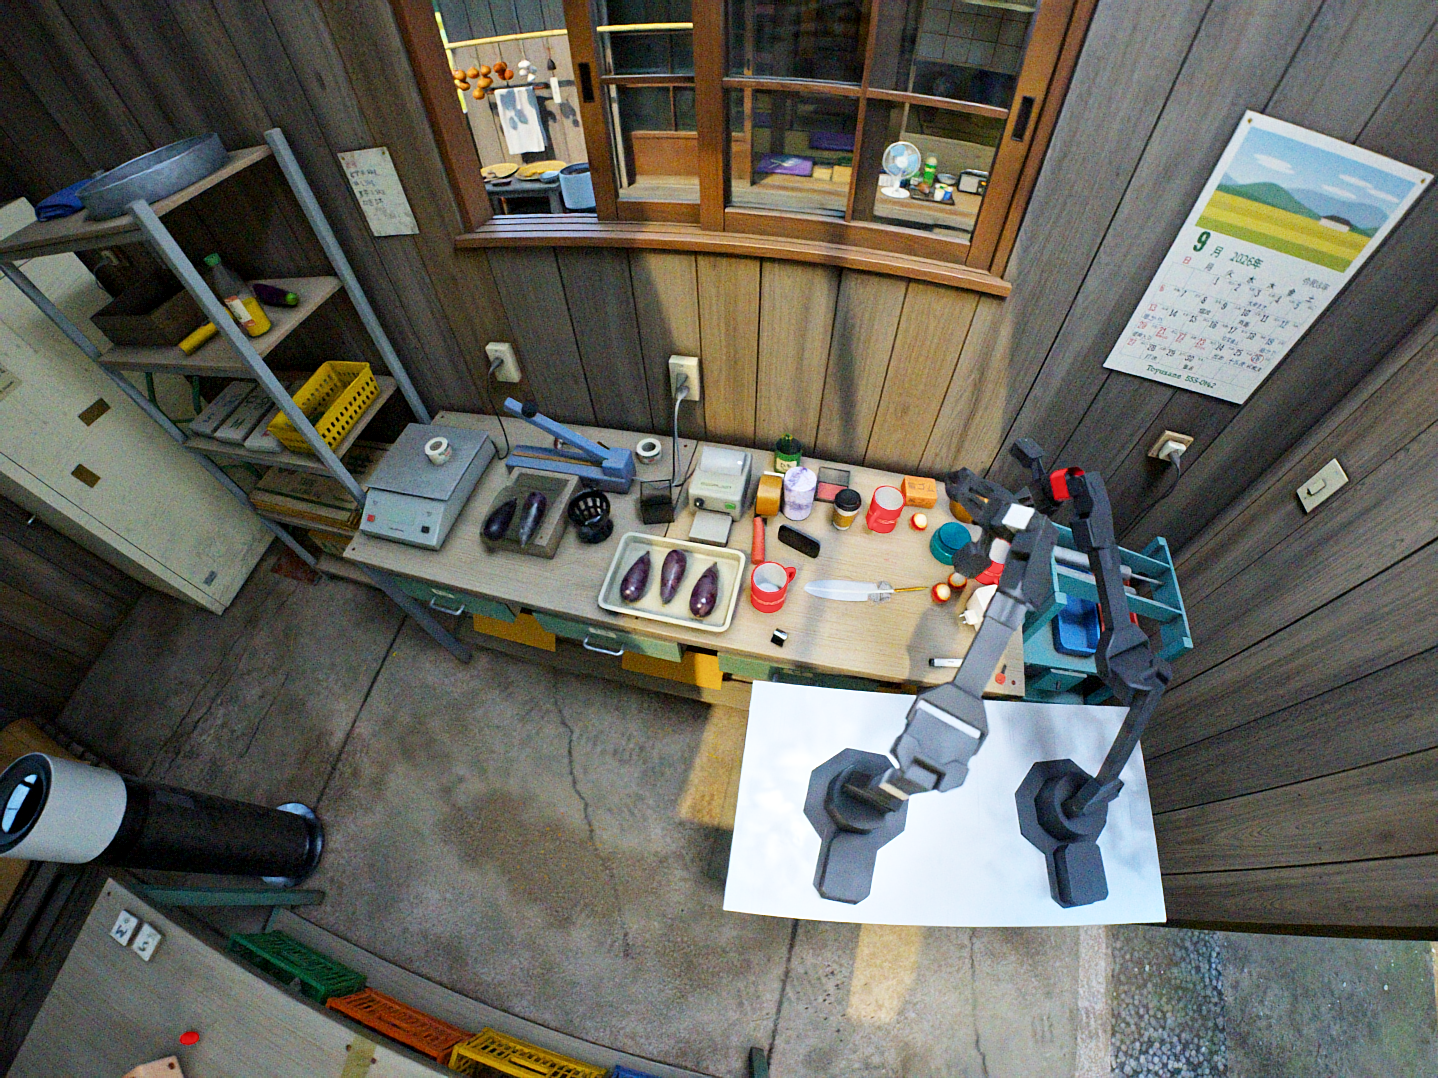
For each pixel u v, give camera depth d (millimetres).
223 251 1188
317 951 1202
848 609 1207
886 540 1310
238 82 791
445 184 969
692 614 1201
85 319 1285
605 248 1059
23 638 1595
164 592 2080
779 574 1192
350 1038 715
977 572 747
